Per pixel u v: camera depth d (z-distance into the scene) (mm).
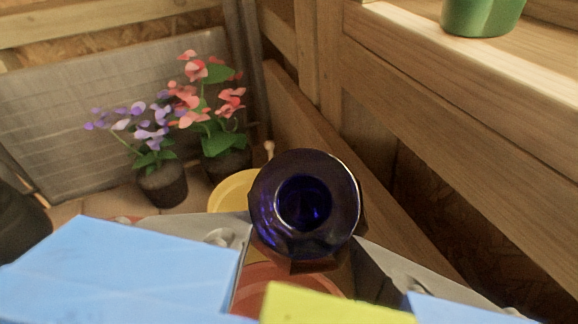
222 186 378
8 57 601
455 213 312
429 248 222
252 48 474
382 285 102
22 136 436
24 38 563
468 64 155
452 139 177
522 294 264
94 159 491
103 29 659
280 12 428
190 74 372
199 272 74
